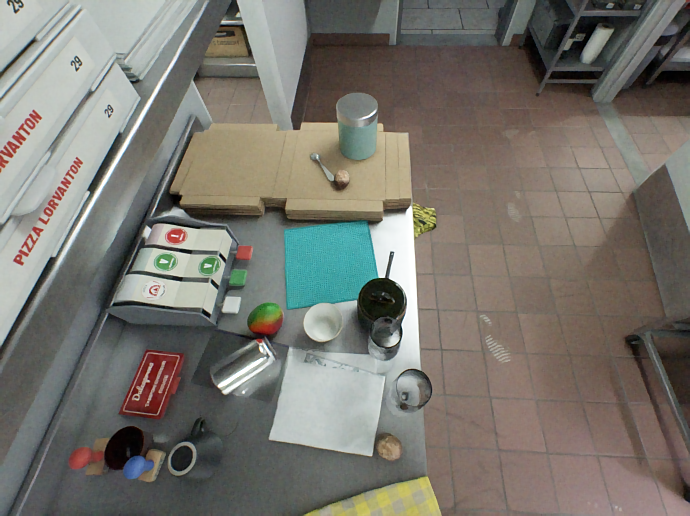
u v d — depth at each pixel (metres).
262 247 0.834
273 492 0.577
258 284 0.782
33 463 0.554
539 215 1.966
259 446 0.613
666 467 1.324
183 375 0.679
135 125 0.296
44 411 0.577
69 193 0.236
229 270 0.790
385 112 2.470
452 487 1.304
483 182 2.104
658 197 1.818
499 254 1.835
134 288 0.651
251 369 0.628
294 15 2.068
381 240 0.838
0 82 0.196
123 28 0.328
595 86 2.446
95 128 0.260
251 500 0.572
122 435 0.597
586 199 2.020
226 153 0.945
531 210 1.986
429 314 1.664
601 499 1.276
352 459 0.600
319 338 0.693
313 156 0.917
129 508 0.569
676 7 1.929
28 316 0.206
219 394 0.660
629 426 1.399
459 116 2.432
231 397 0.657
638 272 1.765
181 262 0.710
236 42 2.516
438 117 2.430
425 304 1.693
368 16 2.741
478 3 3.302
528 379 1.501
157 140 0.324
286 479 0.586
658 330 1.391
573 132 2.326
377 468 0.592
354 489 0.577
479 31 3.031
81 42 0.244
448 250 1.854
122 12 0.346
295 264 0.804
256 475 0.590
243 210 0.867
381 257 0.813
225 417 0.638
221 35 2.471
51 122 0.220
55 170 0.214
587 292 1.711
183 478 0.539
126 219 0.759
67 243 0.233
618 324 1.623
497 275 1.770
